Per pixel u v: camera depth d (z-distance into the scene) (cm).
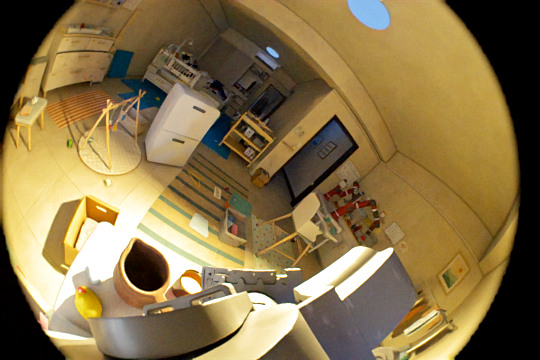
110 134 126.9
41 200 34.7
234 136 395.4
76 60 56.2
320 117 289.8
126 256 21.3
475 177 71.7
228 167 297.7
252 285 15.0
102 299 18.2
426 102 113.6
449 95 65.4
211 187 216.6
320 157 446.5
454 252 100.5
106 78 167.6
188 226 144.5
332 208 311.9
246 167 362.1
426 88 96.6
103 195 91.4
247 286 14.9
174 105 129.0
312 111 283.9
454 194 138.7
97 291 18.4
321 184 367.7
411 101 143.6
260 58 489.8
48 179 45.6
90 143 98.1
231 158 337.2
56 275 25.5
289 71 527.4
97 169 95.2
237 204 205.3
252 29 349.2
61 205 52.3
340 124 295.8
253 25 315.7
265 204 300.4
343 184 320.0
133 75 257.4
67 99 78.3
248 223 221.0
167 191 153.2
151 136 152.3
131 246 22.3
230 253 158.8
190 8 203.3
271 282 15.7
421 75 89.5
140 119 169.8
